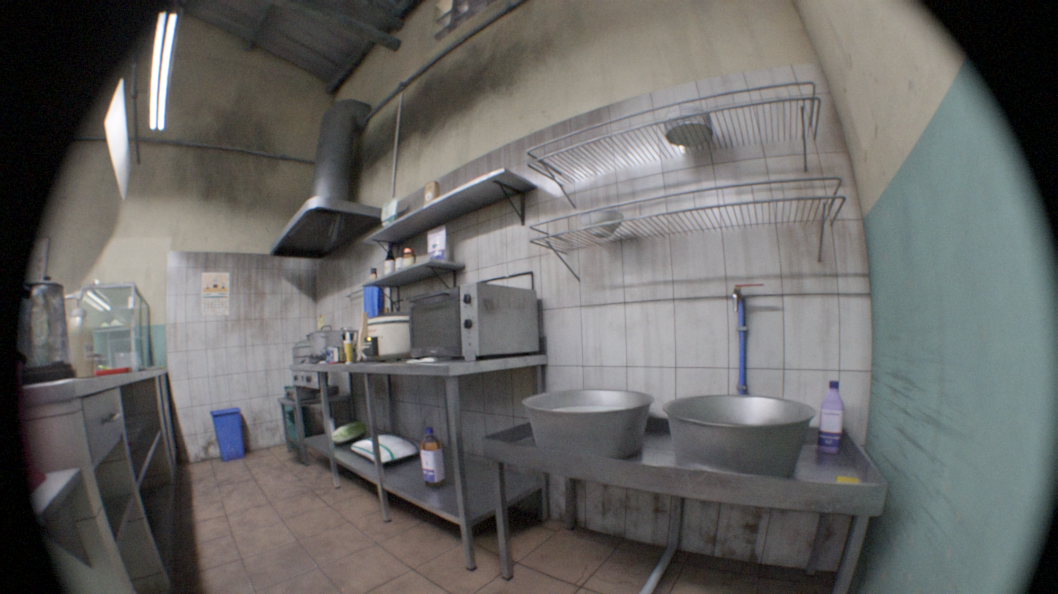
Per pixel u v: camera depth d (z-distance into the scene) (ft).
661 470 2.629
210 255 7.428
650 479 2.688
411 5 6.722
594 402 4.549
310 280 10.411
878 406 2.558
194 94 5.578
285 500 5.753
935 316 1.390
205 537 3.873
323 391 6.375
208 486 5.811
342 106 7.344
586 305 4.800
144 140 4.679
